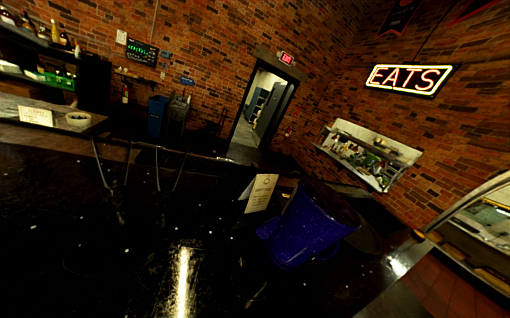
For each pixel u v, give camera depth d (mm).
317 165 3359
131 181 388
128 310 179
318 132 3531
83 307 164
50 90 2039
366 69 2635
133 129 2512
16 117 581
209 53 2505
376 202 1030
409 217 1684
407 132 1895
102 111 2289
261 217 469
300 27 2644
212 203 442
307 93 3459
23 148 315
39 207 233
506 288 2036
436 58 1665
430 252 2654
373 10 2598
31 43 1316
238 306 238
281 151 4208
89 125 765
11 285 159
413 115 1851
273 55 2802
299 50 2879
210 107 3022
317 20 2640
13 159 284
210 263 289
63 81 1588
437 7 1727
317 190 286
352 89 2869
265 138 4054
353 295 325
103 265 211
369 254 488
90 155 414
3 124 365
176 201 395
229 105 3111
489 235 2337
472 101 1354
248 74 2880
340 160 2749
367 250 498
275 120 3757
